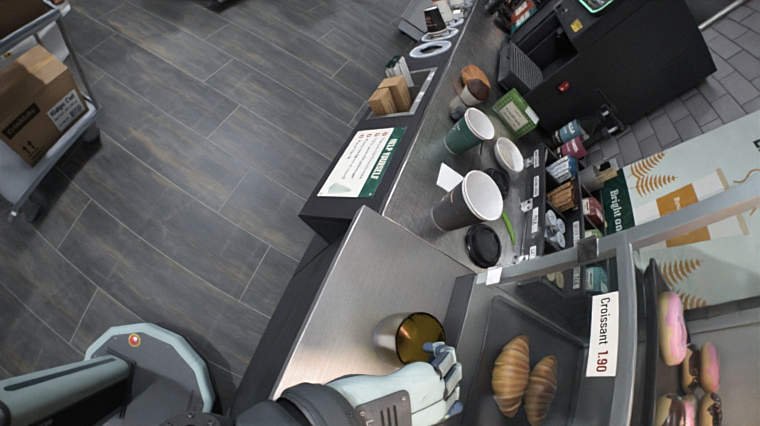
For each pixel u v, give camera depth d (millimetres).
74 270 760
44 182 749
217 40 1467
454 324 422
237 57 1501
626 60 575
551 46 911
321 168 1530
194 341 958
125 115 1058
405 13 2201
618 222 646
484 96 666
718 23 453
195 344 956
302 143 1525
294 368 324
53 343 610
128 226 953
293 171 1444
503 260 573
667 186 541
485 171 636
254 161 1356
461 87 740
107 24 1077
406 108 778
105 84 1021
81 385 346
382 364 380
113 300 828
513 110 744
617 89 660
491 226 589
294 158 1472
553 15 828
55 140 683
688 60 456
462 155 624
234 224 1211
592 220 644
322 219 562
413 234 485
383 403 154
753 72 340
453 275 495
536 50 955
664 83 553
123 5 1162
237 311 1093
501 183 639
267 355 623
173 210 1085
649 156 662
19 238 626
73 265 763
